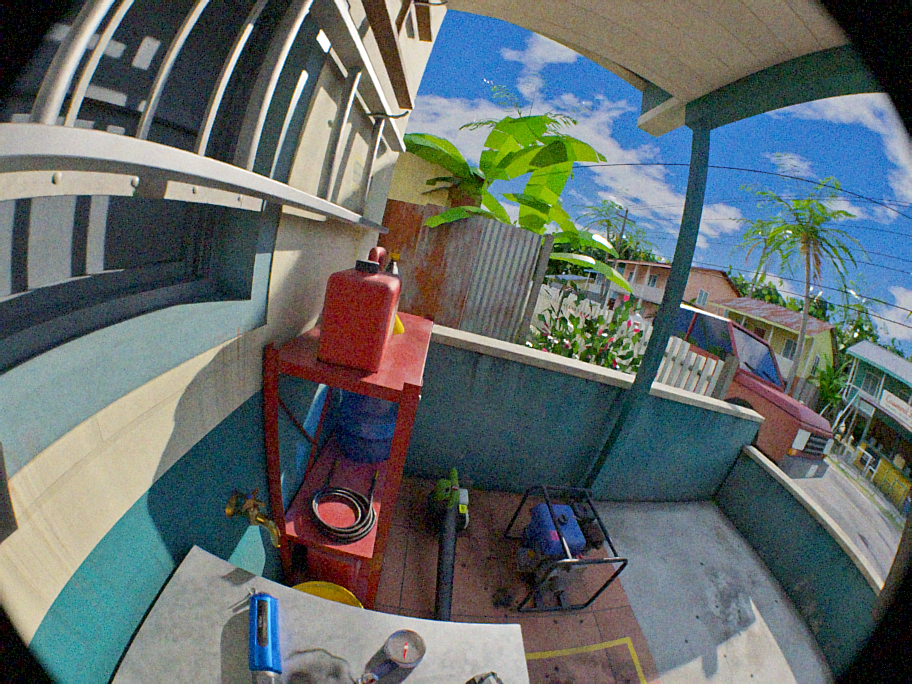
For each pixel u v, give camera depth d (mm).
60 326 153
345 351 599
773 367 2925
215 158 370
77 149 60
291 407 788
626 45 842
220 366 427
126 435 223
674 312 1304
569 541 1044
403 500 1541
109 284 244
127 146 104
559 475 1780
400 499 1542
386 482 656
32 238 94
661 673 608
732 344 2882
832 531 604
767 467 1452
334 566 832
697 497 1937
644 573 1220
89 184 114
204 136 248
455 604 1006
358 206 800
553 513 1131
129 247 277
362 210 809
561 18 833
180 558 307
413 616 917
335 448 1185
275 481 667
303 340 699
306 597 334
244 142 265
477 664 290
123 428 218
